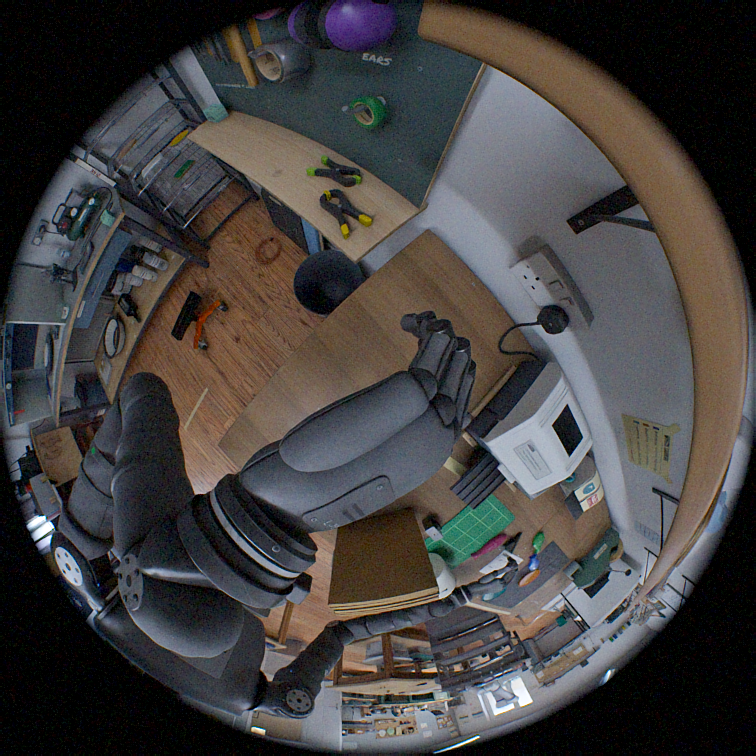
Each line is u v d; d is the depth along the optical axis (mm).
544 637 1845
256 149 333
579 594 570
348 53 83
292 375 426
